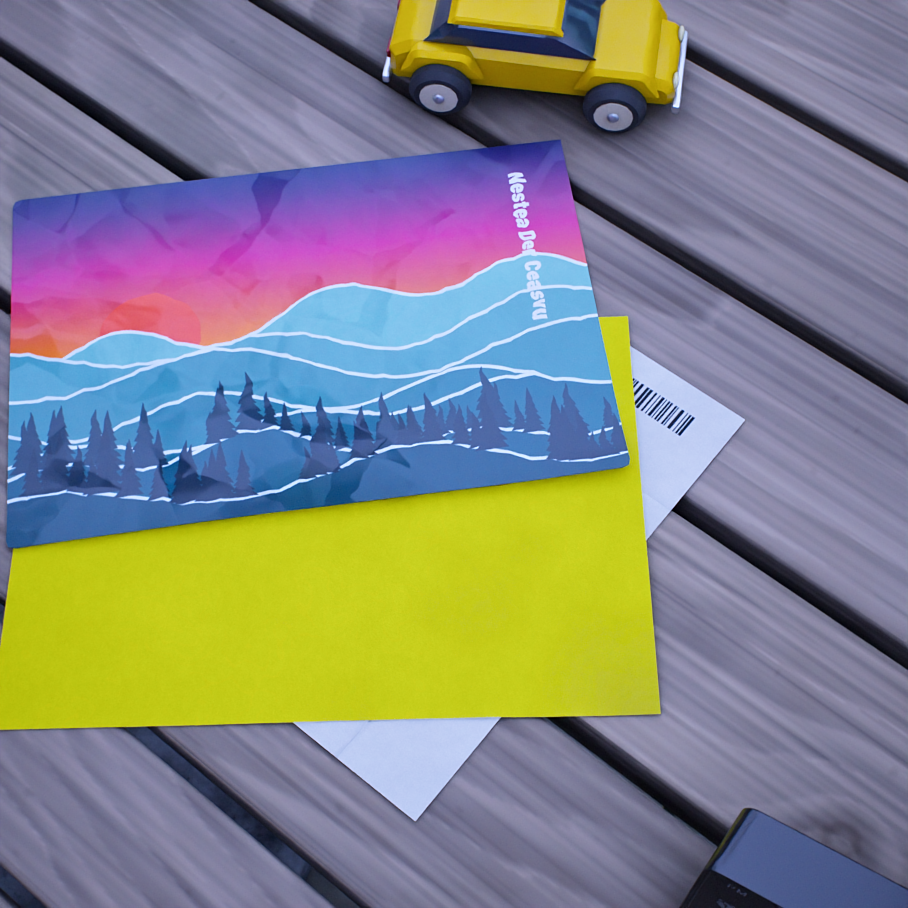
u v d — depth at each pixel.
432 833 0.426
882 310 0.508
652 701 0.442
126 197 0.537
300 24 0.584
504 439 0.484
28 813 0.431
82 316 0.512
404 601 0.458
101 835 0.427
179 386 0.497
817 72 0.560
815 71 0.560
